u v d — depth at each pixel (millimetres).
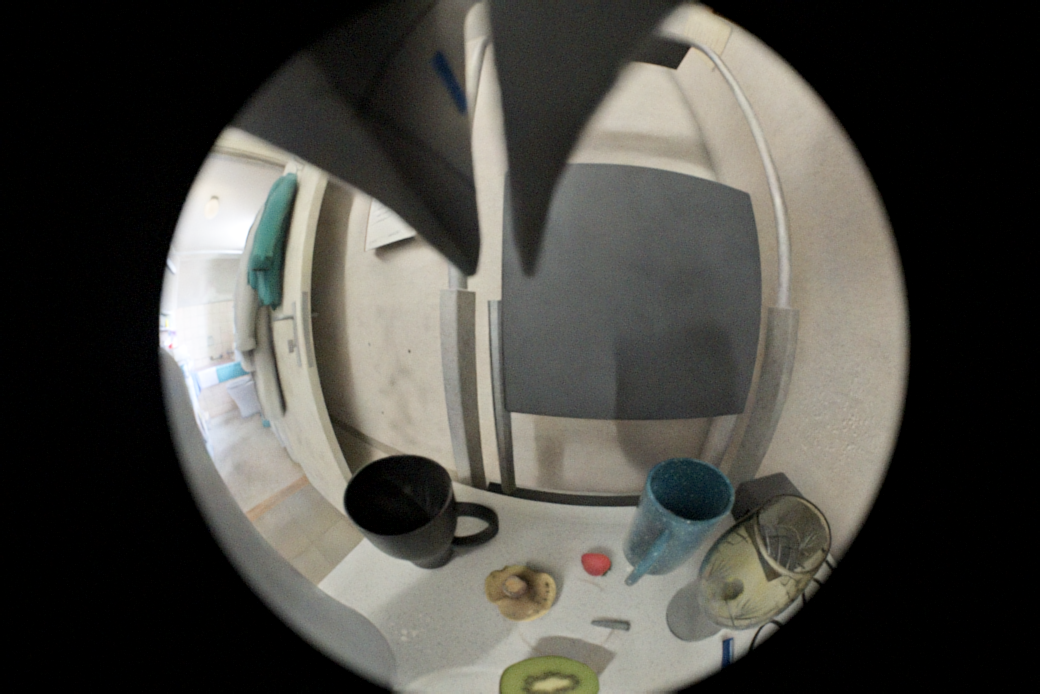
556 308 195
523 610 73
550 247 186
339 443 725
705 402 176
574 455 448
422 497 153
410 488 152
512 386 217
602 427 424
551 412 213
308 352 400
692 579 73
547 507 202
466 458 231
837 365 71
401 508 139
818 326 106
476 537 129
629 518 171
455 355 207
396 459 149
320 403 432
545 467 469
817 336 109
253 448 556
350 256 512
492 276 423
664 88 234
